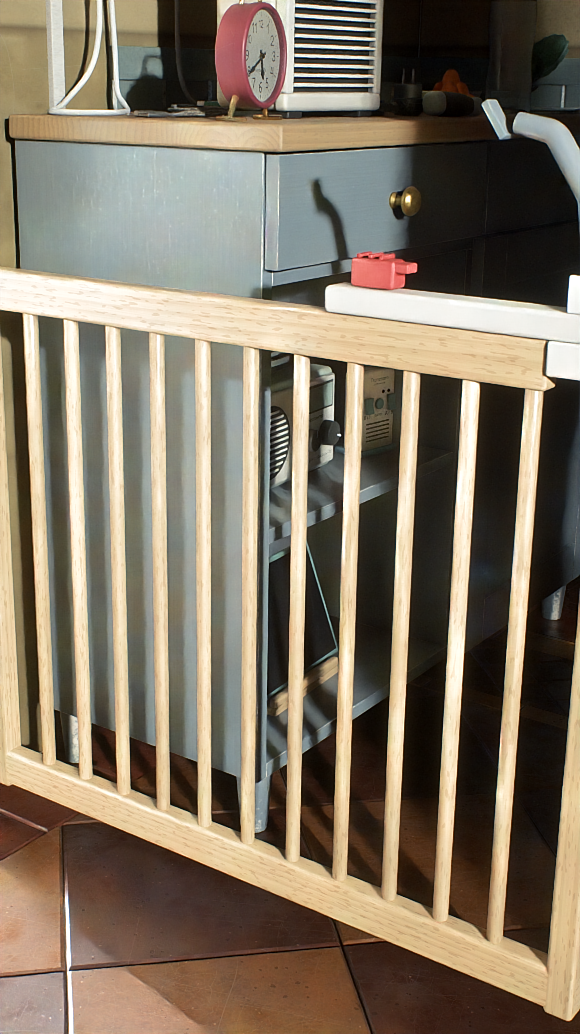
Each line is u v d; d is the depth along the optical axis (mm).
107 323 1427
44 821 1738
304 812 1768
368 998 1412
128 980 1435
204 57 1902
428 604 2021
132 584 1703
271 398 1670
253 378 1344
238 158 1453
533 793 1823
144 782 1838
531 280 2001
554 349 1137
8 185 1666
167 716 1538
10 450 1754
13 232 1687
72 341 1474
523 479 1194
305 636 1900
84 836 1705
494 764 1909
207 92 1922
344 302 1245
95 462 1689
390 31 2293
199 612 1459
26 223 1657
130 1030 1360
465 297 1196
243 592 1416
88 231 1602
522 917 1553
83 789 1633
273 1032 1360
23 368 1745
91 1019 1375
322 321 1269
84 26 1719
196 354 1375
